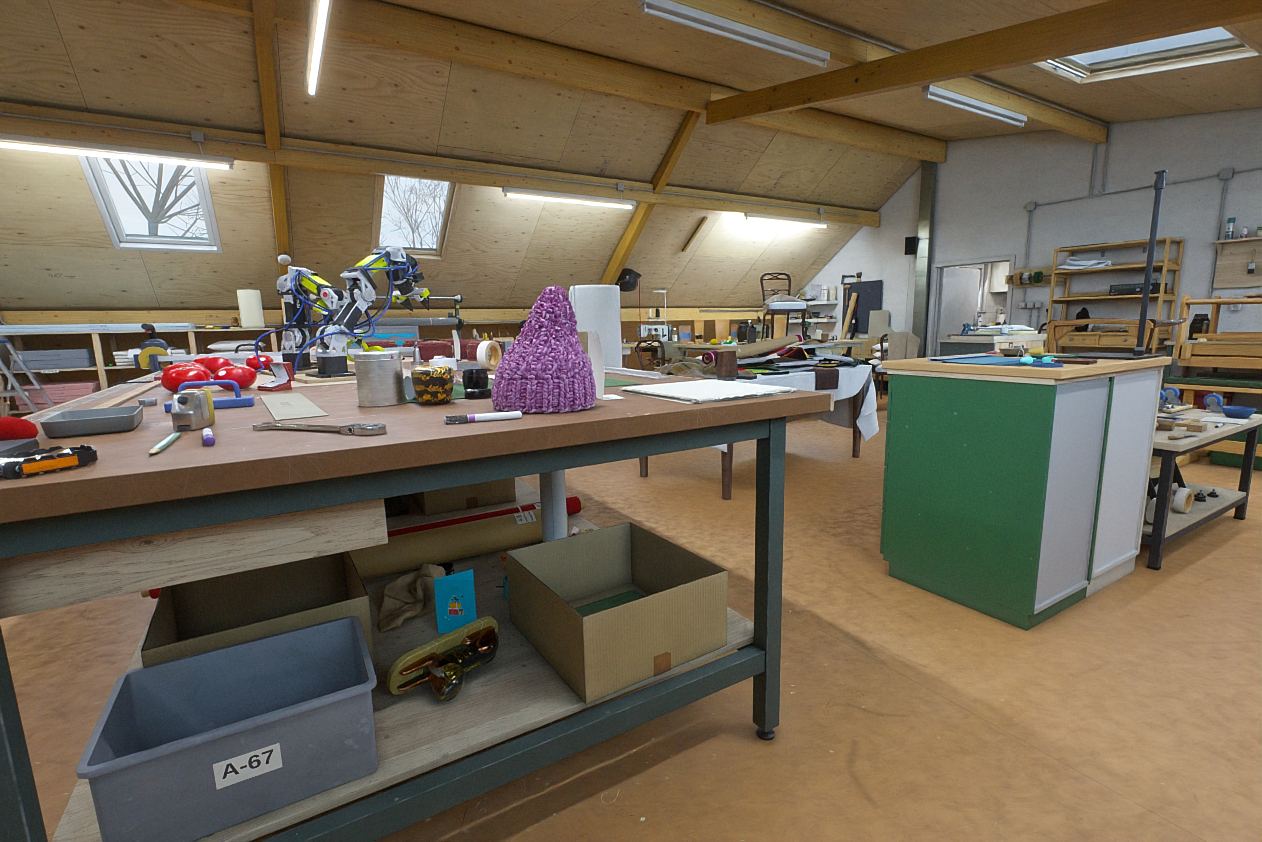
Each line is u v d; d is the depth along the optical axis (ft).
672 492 12.250
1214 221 18.616
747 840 3.997
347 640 4.151
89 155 14.847
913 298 27.647
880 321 29.056
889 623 6.807
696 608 4.517
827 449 16.028
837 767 4.632
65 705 5.602
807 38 12.968
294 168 16.820
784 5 12.485
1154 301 20.092
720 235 26.312
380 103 15.983
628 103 18.600
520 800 4.372
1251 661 5.926
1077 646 6.257
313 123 15.861
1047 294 22.846
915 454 7.530
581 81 16.561
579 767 4.687
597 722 3.991
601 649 4.066
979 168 24.508
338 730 3.331
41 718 5.419
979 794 4.343
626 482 13.095
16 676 6.096
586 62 16.563
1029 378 6.273
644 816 4.208
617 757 4.786
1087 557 7.205
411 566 6.265
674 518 10.617
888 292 28.736
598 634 4.035
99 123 13.845
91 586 2.675
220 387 5.875
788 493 12.014
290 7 12.878
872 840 3.977
